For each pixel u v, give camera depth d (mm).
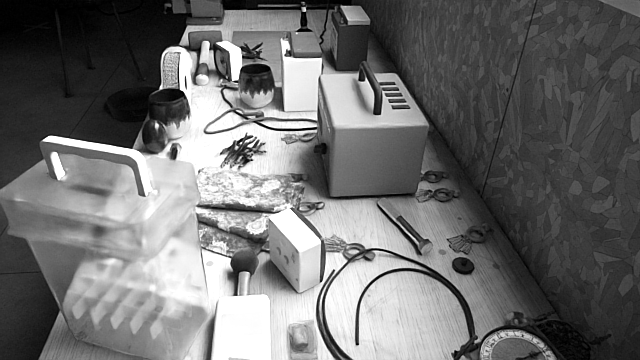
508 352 462
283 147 945
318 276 627
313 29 1623
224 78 1228
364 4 1743
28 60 3755
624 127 481
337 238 714
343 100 788
